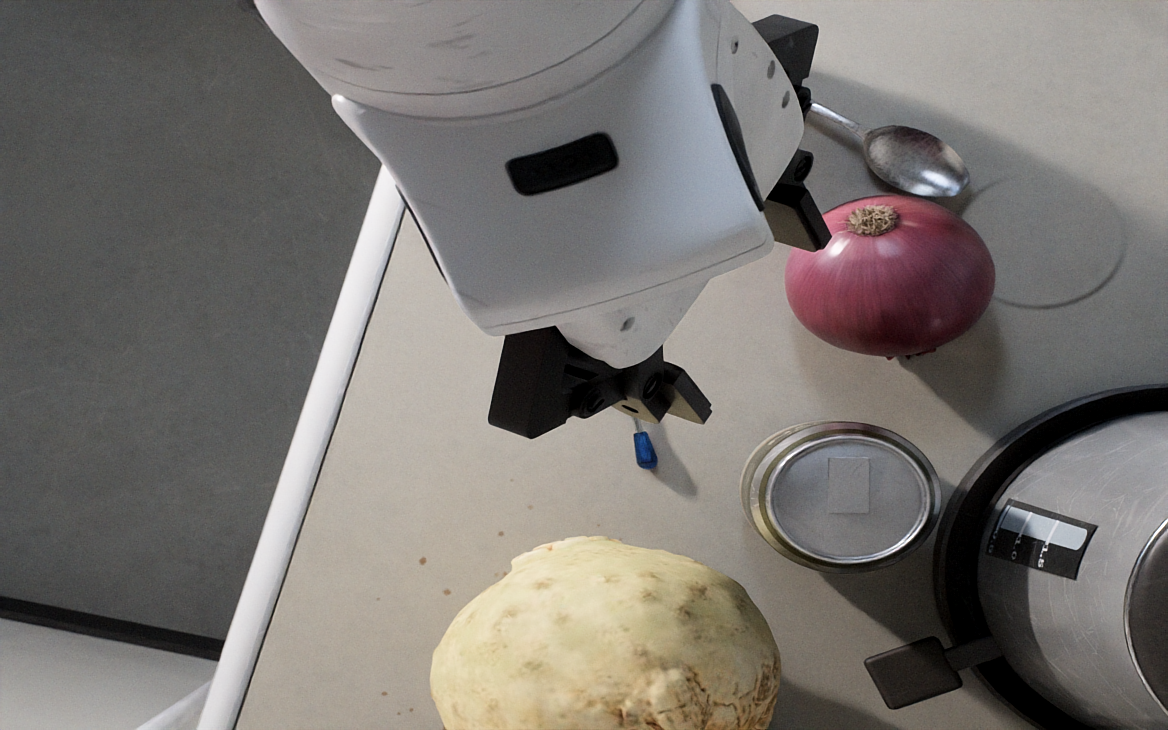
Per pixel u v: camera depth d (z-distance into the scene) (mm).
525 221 481
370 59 468
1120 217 950
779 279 951
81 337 1841
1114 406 930
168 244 1842
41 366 1841
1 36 1847
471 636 860
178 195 1843
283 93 1843
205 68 1844
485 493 951
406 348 952
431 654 950
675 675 835
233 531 1837
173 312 1841
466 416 952
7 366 1842
